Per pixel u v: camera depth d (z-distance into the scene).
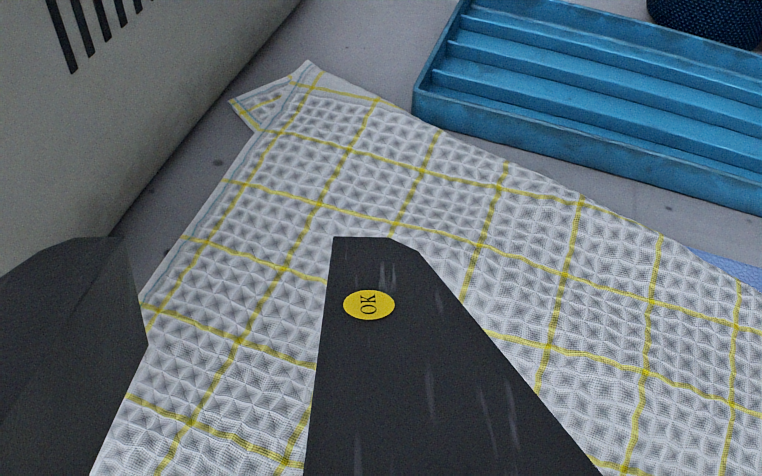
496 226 0.285
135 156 0.284
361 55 0.389
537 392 0.236
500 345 0.250
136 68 0.266
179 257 0.279
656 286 0.265
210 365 0.244
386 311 0.094
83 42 0.229
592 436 0.223
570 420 0.227
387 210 0.293
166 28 0.278
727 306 0.257
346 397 0.078
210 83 0.330
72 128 0.238
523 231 0.283
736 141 0.342
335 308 0.095
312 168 0.310
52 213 0.240
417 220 0.287
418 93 0.332
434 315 0.094
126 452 0.218
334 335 0.089
